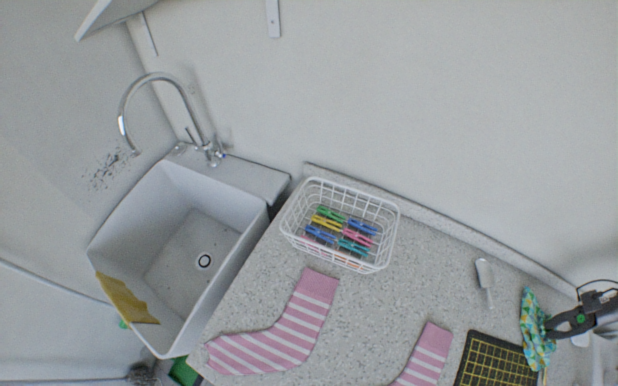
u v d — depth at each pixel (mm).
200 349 325
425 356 317
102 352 547
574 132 140
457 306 369
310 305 376
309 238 456
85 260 461
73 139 314
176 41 318
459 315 358
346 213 492
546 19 73
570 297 334
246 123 490
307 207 491
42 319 279
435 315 362
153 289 688
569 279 313
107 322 583
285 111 410
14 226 191
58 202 323
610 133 94
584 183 169
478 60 172
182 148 665
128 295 457
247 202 592
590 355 218
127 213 580
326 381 306
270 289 396
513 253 378
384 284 401
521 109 182
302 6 209
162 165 662
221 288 464
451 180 356
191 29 284
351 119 361
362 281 405
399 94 278
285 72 328
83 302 460
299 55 289
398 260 428
